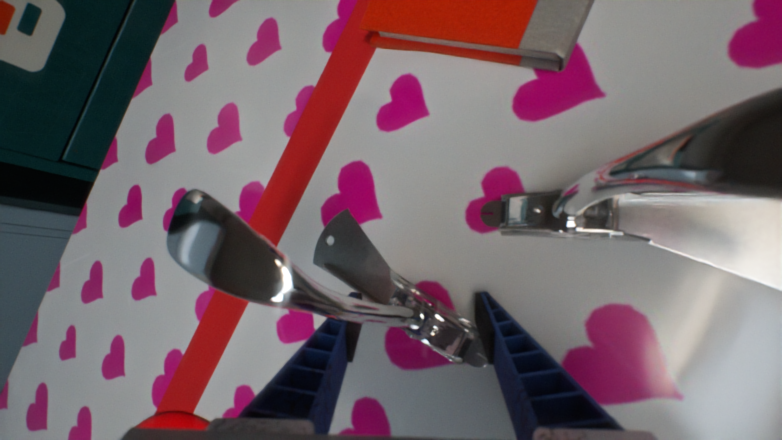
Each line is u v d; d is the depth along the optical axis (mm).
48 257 584
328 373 110
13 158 494
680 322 136
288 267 120
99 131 553
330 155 225
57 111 504
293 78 250
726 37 142
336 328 140
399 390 181
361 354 194
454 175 185
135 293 296
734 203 133
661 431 133
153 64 338
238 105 273
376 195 205
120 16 505
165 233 290
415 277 187
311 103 238
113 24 504
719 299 131
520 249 165
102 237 333
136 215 313
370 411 187
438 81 198
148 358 276
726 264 131
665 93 149
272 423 89
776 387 122
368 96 218
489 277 170
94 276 329
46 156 519
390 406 182
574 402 98
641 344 140
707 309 133
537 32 161
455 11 181
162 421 251
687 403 131
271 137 251
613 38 161
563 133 164
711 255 133
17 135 485
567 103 166
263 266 120
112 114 554
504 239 169
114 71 530
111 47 517
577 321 151
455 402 168
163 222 293
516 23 166
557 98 168
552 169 164
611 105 157
